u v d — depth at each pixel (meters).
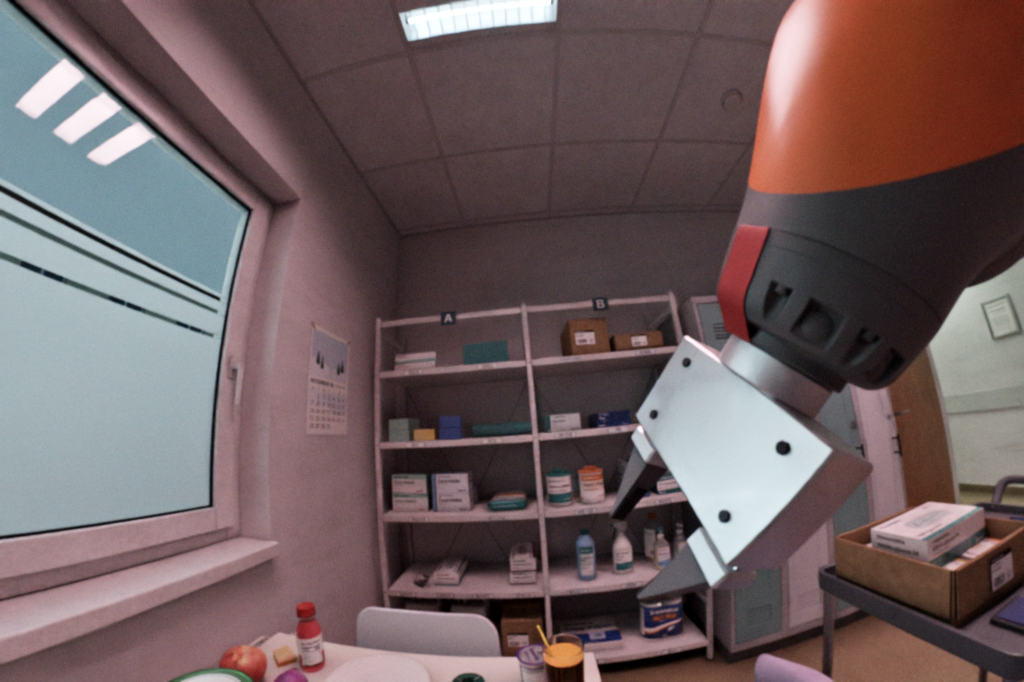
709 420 0.150
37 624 0.224
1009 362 1.371
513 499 1.503
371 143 1.476
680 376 0.184
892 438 1.198
